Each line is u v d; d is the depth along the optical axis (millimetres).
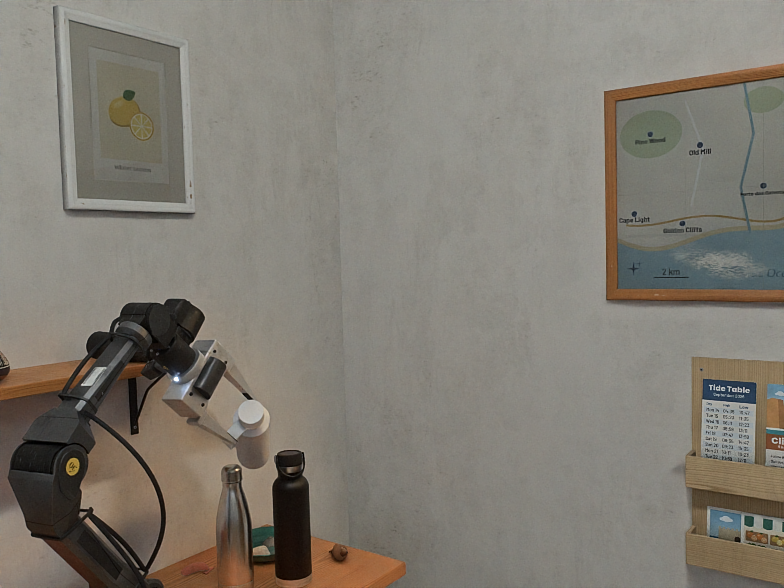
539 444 1748
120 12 1504
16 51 1335
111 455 1500
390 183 1956
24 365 1354
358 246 2033
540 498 1756
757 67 1408
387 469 2023
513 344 1772
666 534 1585
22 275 1349
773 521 1448
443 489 1918
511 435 1791
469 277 1832
